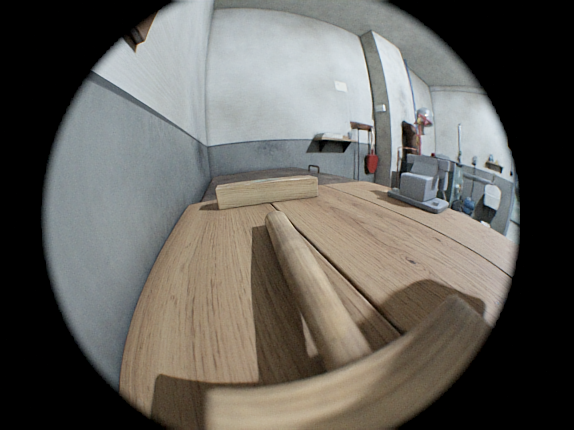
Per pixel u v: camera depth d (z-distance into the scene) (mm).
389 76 1131
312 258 130
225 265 176
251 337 95
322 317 75
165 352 71
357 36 1046
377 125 1526
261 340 93
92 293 54
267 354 83
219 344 88
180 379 55
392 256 165
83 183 61
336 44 1065
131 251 132
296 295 100
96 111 56
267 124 1236
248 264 178
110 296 76
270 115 1215
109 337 51
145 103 157
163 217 249
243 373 69
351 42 1078
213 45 797
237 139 1205
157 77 171
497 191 923
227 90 1027
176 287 139
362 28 861
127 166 136
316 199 393
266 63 1017
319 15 788
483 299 56
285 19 817
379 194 418
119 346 57
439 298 91
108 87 59
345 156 1568
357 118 1463
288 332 99
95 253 71
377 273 144
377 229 231
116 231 109
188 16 170
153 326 90
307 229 249
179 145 383
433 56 723
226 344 89
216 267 173
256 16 734
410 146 1390
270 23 815
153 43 100
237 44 859
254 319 111
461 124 1359
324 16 794
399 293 114
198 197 628
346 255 180
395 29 626
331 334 64
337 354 53
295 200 394
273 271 165
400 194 357
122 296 93
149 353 65
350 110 1408
